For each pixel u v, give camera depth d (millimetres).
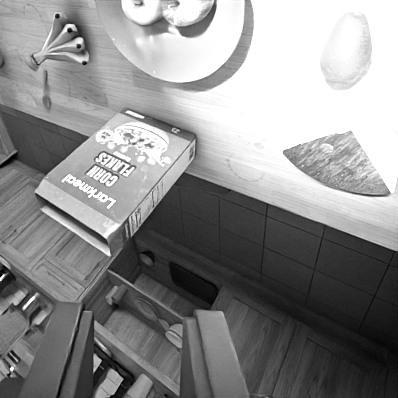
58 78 932
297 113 564
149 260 2910
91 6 713
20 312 2790
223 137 690
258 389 1932
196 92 669
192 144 724
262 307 2273
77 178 659
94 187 639
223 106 648
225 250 2512
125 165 675
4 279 2975
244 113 628
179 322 2387
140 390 2068
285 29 504
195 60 584
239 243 2367
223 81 618
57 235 3010
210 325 61
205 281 2538
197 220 2520
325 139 449
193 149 739
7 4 889
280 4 489
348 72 429
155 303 2464
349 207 601
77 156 706
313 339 2082
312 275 2102
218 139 701
